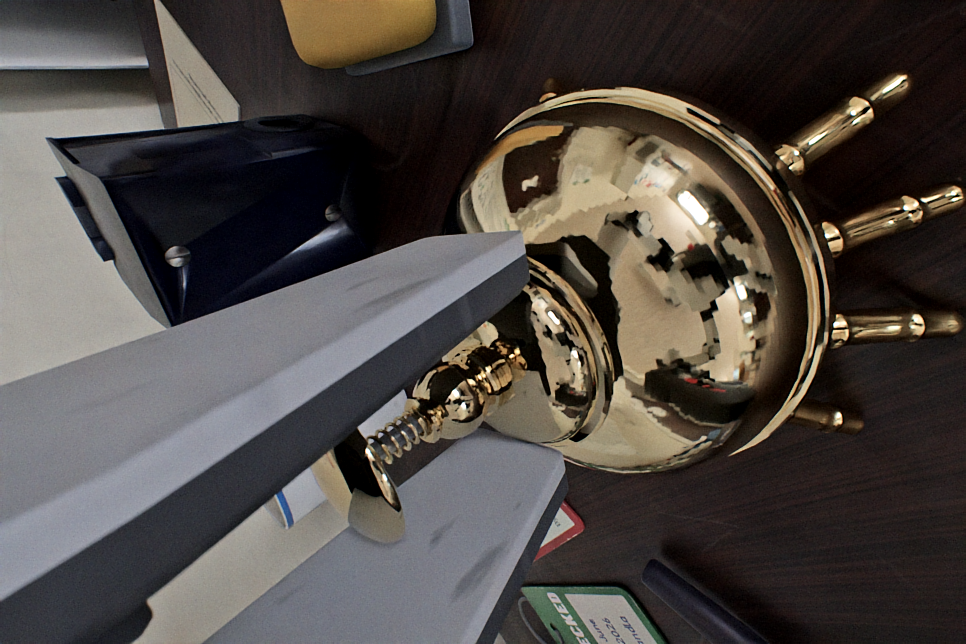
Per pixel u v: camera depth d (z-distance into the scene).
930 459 0.097
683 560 0.161
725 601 0.155
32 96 0.440
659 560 0.170
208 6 0.244
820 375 0.105
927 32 0.074
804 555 0.127
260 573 0.303
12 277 0.347
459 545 0.061
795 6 0.083
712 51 0.094
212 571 0.295
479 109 0.143
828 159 0.088
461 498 0.070
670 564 0.167
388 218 0.205
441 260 0.054
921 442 0.097
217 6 0.237
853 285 0.094
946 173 0.079
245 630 0.056
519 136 0.079
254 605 0.059
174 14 0.279
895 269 0.088
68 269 0.364
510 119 0.137
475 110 0.145
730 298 0.062
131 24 0.479
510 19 0.123
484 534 0.062
